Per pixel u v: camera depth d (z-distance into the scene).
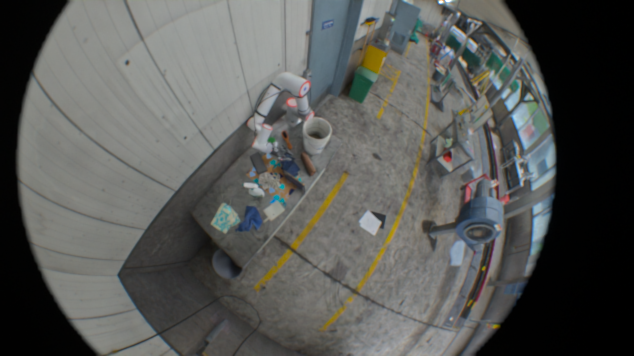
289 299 1.543
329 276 1.671
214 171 1.218
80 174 0.289
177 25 0.384
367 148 2.454
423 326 0.992
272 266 1.744
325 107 2.834
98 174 0.386
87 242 0.339
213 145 1.040
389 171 2.271
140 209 0.708
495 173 2.071
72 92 0.154
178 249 1.328
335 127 2.632
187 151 0.862
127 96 0.392
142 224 0.762
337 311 1.429
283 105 1.511
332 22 1.433
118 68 0.294
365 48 2.602
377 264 1.684
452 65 3.190
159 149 0.675
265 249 1.840
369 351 0.992
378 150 2.438
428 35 7.038
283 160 1.197
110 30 0.173
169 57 0.456
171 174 0.835
